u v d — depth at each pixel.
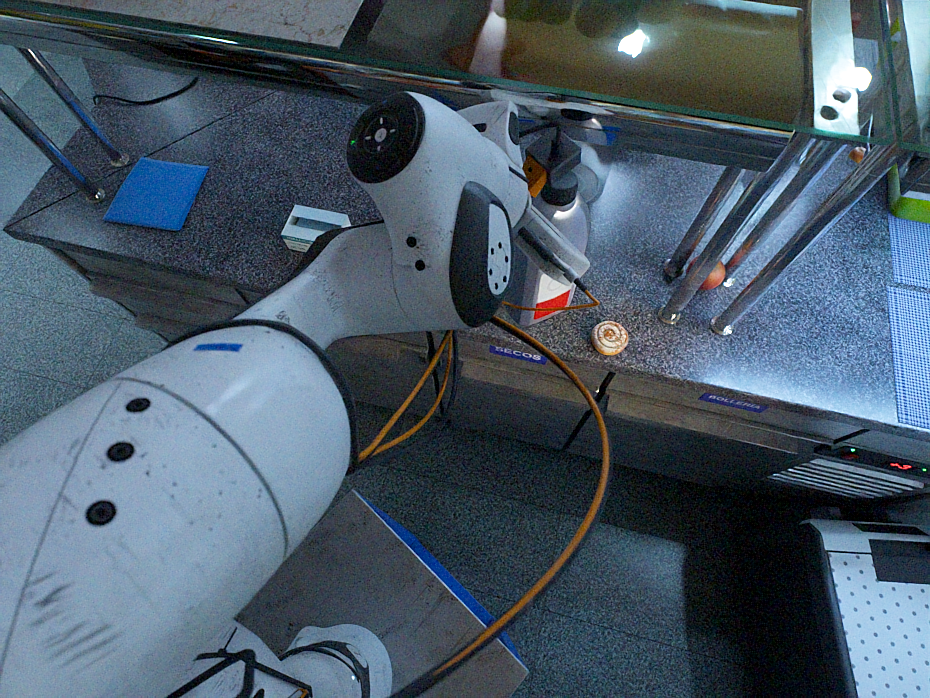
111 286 1.321
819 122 0.524
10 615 0.142
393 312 0.417
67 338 2.045
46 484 0.162
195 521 0.178
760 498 1.733
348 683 0.594
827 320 1.006
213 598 0.183
